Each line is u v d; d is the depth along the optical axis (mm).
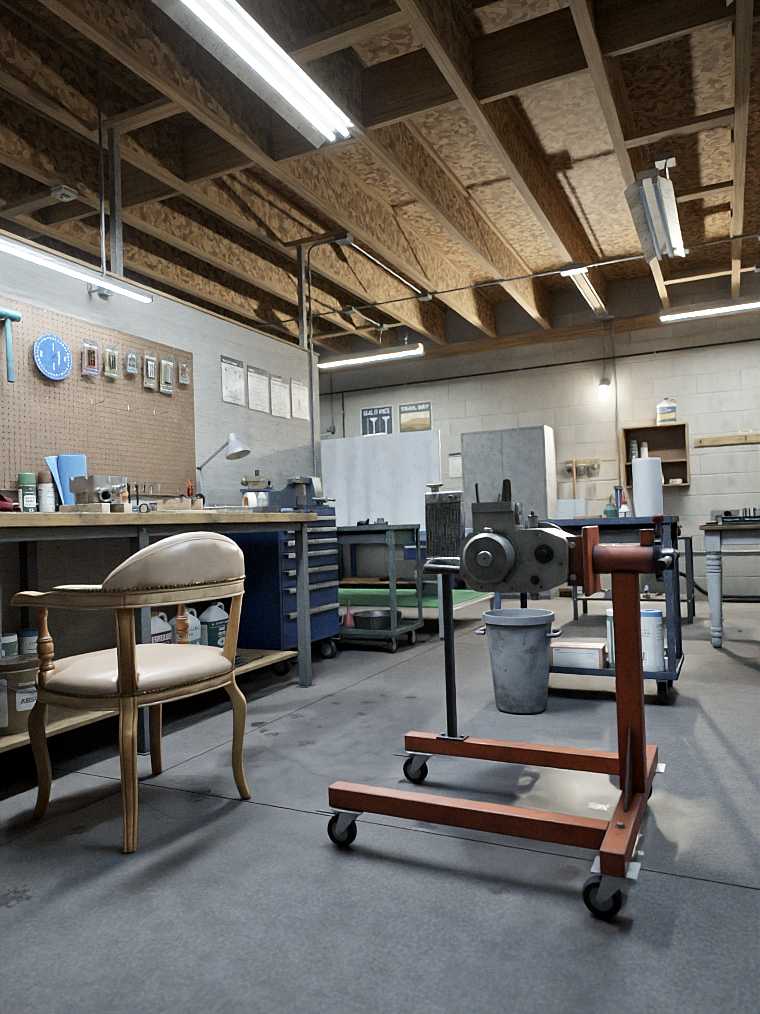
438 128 4474
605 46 3248
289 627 3982
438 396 8367
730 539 4357
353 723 2974
